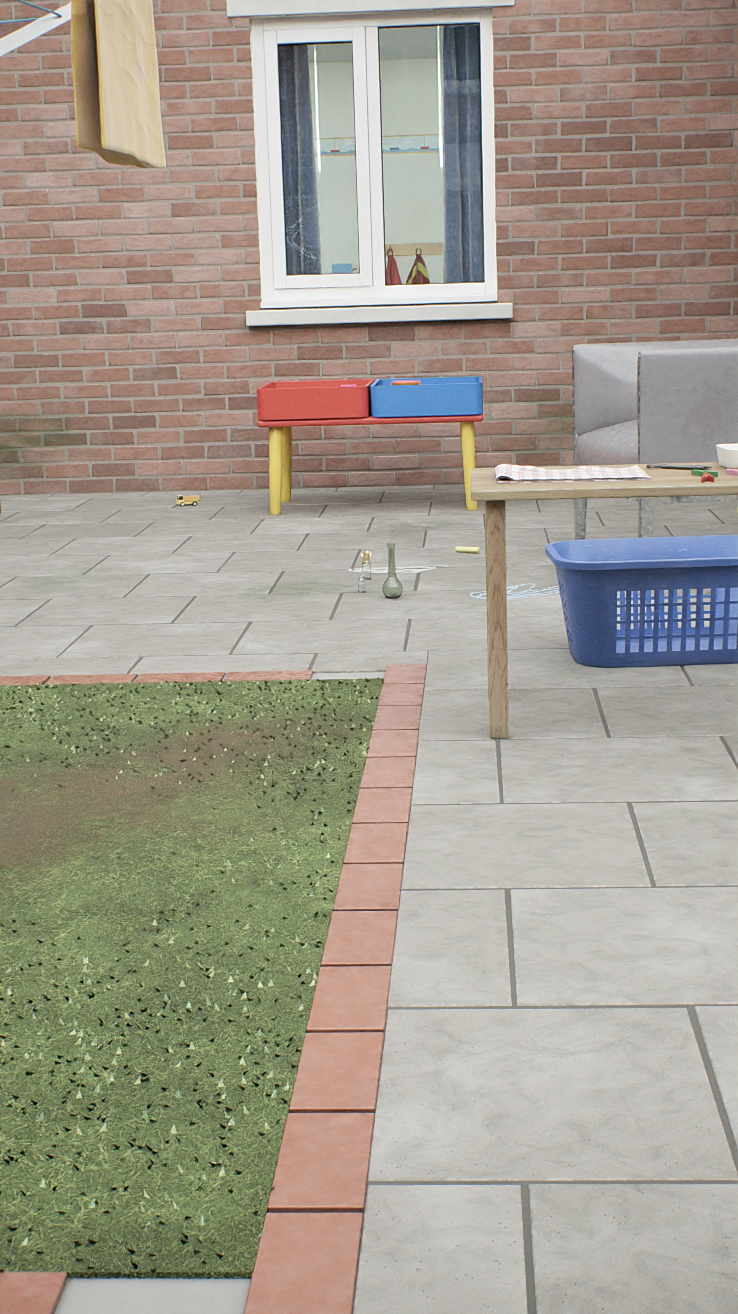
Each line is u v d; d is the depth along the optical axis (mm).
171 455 8345
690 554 4526
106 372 8283
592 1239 1723
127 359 8265
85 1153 1927
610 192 7997
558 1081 2068
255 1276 1674
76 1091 2078
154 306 8210
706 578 4192
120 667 4443
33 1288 1665
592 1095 2030
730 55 7854
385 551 6272
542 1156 1892
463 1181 1847
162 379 8277
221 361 8244
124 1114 2016
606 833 2990
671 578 4190
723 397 5139
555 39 7880
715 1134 1930
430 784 3316
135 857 2937
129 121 2612
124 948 2529
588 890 2713
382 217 8133
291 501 7837
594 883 2742
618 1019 2238
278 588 5555
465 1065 2119
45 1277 1683
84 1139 1959
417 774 3386
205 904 2700
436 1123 1973
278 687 4164
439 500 7705
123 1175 1876
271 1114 2005
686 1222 1748
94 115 2494
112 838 3044
